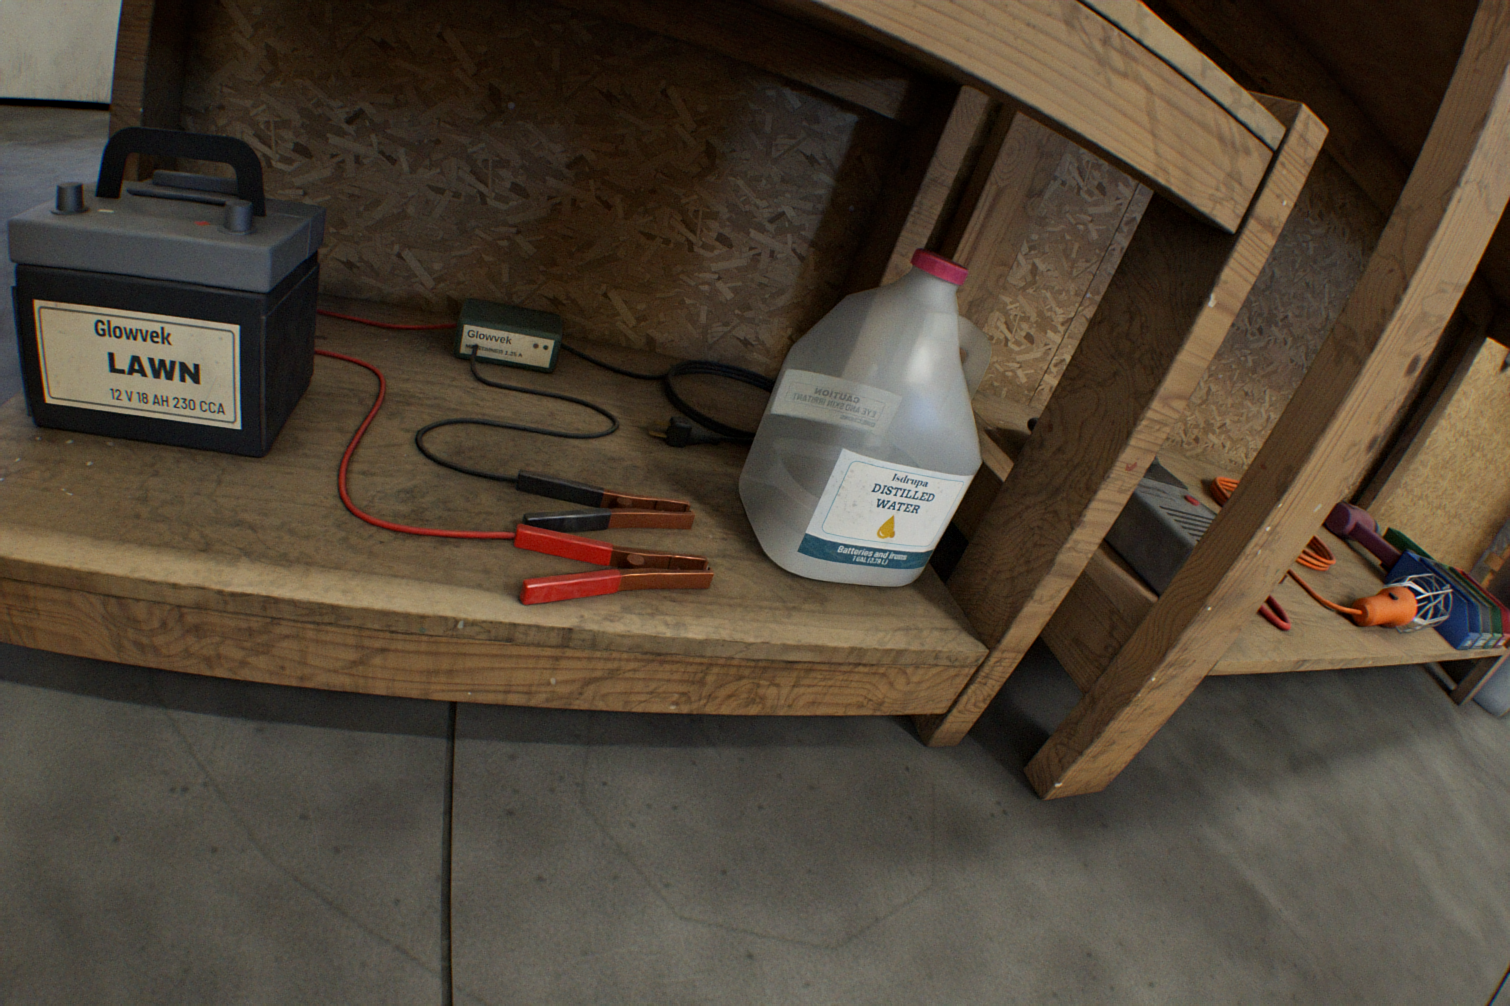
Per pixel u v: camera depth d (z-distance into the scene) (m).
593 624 0.422
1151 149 0.326
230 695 0.399
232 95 0.542
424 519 0.445
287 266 0.395
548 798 0.438
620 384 0.731
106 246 0.315
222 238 0.346
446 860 0.380
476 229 0.706
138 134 0.334
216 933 0.279
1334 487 0.436
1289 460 0.417
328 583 0.367
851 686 0.521
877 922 0.436
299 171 0.610
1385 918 0.558
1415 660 0.790
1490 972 0.508
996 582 0.549
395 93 0.598
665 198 0.744
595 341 0.813
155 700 0.369
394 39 0.567
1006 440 0.828
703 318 0.842
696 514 0.568
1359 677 1.101
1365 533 1.136
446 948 0.335
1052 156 0.761
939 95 0.696
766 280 0.834
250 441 0.419
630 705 0.469
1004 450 0.791
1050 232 0.888
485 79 0.618
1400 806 0.761
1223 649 0.522
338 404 0.520
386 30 0.559
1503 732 1.180
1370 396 0.388
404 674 0.402
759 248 0.807
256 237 0.363
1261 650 0.584
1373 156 0.864
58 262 0.307
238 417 0.407
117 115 0.447
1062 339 0.999
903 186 0.749
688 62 0.662
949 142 0.695
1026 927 0.463
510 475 0.506
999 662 0.551
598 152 0.695
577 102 0.658
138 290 0.339
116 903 0.262
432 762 0.427
